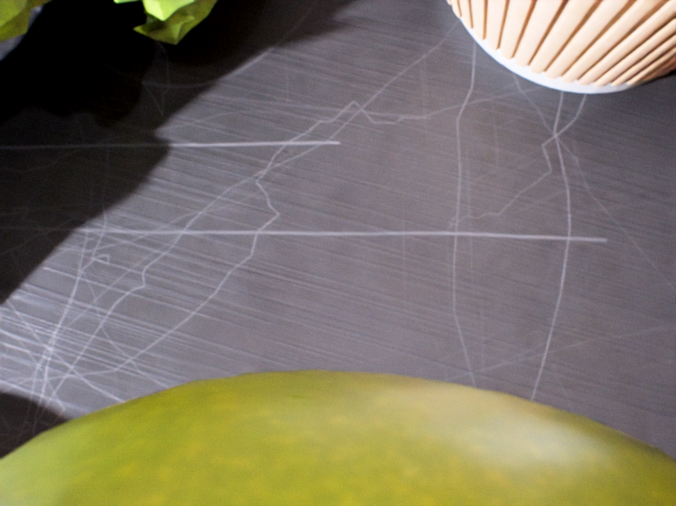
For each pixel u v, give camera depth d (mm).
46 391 268
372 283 264
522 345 258
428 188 266
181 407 62
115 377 267
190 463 54
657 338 254
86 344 269
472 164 266
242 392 63
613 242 259
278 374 67
